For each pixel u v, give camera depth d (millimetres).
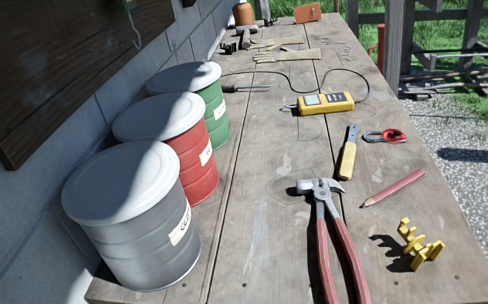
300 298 401
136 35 644
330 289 382
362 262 428
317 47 1188
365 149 635
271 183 600
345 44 1175
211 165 595
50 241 402
